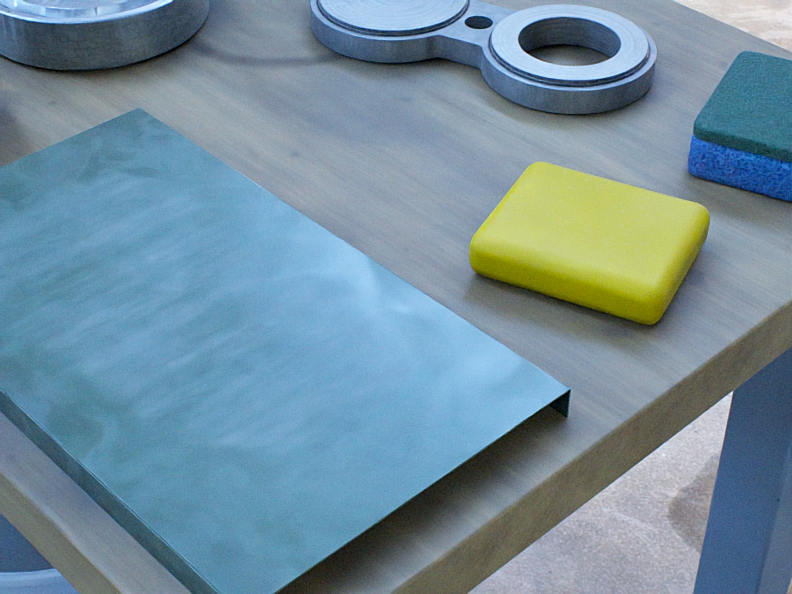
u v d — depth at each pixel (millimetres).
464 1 902
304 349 647
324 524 565
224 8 939
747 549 993
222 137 817
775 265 724
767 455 938
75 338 653
